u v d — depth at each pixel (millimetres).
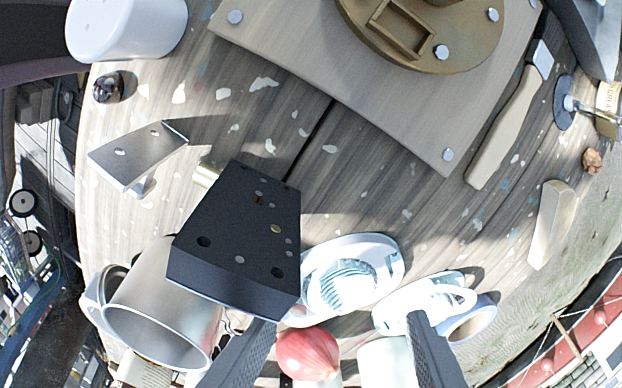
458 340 287
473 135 154
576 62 135
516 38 118
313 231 204
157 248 176
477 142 175
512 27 115
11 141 489
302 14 118
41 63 219
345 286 215
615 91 108
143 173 108
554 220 186
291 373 202
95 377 2324
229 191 135
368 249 195
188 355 170
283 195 166
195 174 145
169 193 182
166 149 137
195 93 150
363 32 111
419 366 96
